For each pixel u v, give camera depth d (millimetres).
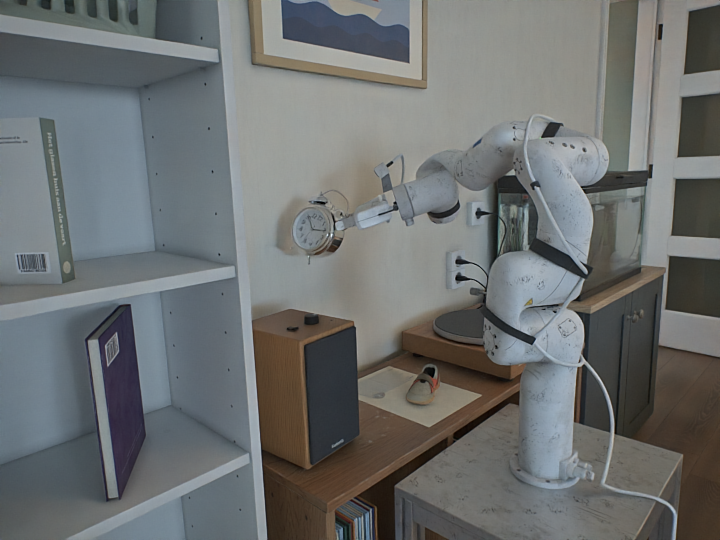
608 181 1741
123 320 819
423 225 1627
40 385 870
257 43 1112
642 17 3158
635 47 3306
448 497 908
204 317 889
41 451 875
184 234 894
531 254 859
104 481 727
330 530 876
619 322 1876
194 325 920
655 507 880
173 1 803
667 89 3083
